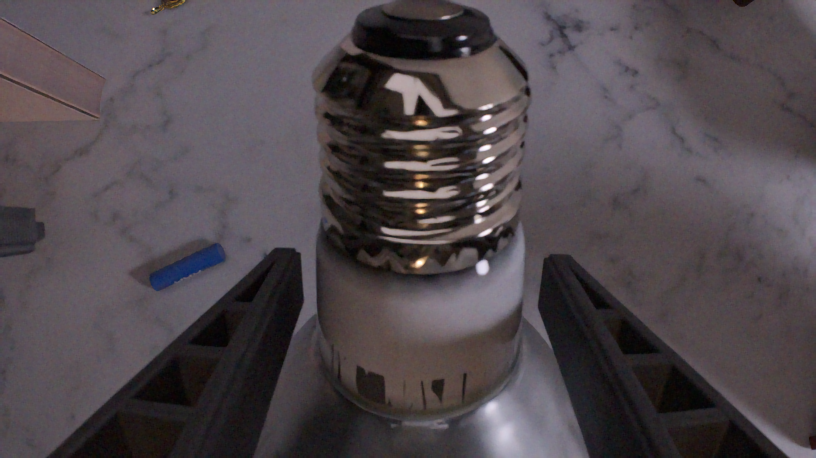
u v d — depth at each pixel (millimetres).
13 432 273
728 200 282
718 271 281
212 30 284
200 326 71
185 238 279
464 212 62
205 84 282
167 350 65
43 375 275
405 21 56
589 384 70
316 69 62
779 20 287
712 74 285
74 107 254
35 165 280
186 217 280
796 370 279
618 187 282
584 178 282
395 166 58
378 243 64
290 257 96
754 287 281
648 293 280
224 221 280
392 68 55
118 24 283
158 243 279
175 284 278
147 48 283
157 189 280
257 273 88
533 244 280
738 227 282
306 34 284
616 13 286
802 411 278
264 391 73
